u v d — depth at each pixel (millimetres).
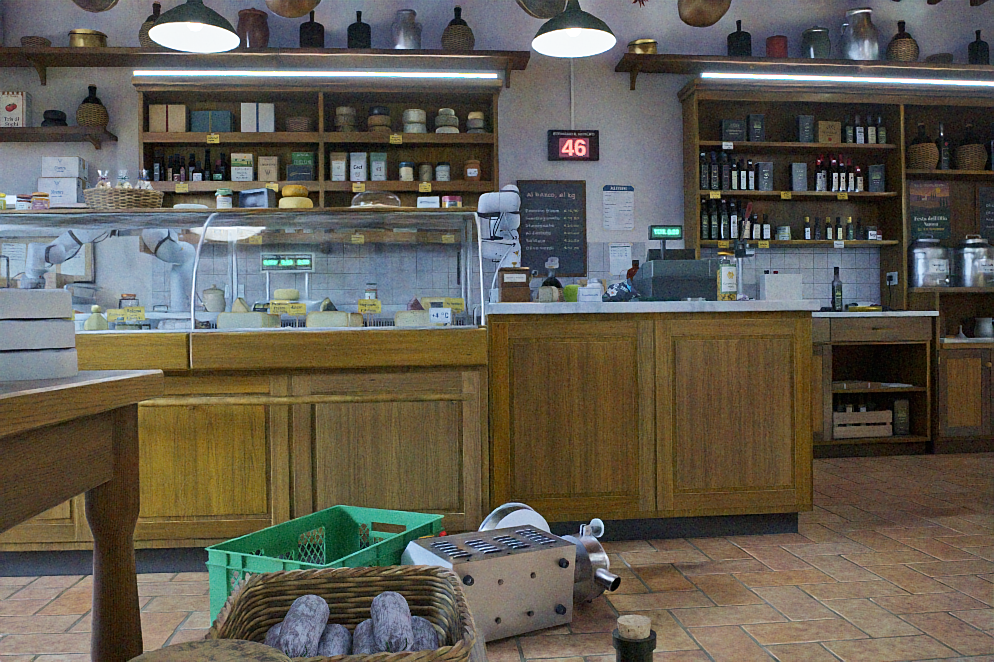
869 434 5122
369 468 2839
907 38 5489
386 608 934
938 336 5109
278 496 2810
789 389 3185
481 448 2878
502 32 5452
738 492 3166
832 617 2311
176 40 3314
